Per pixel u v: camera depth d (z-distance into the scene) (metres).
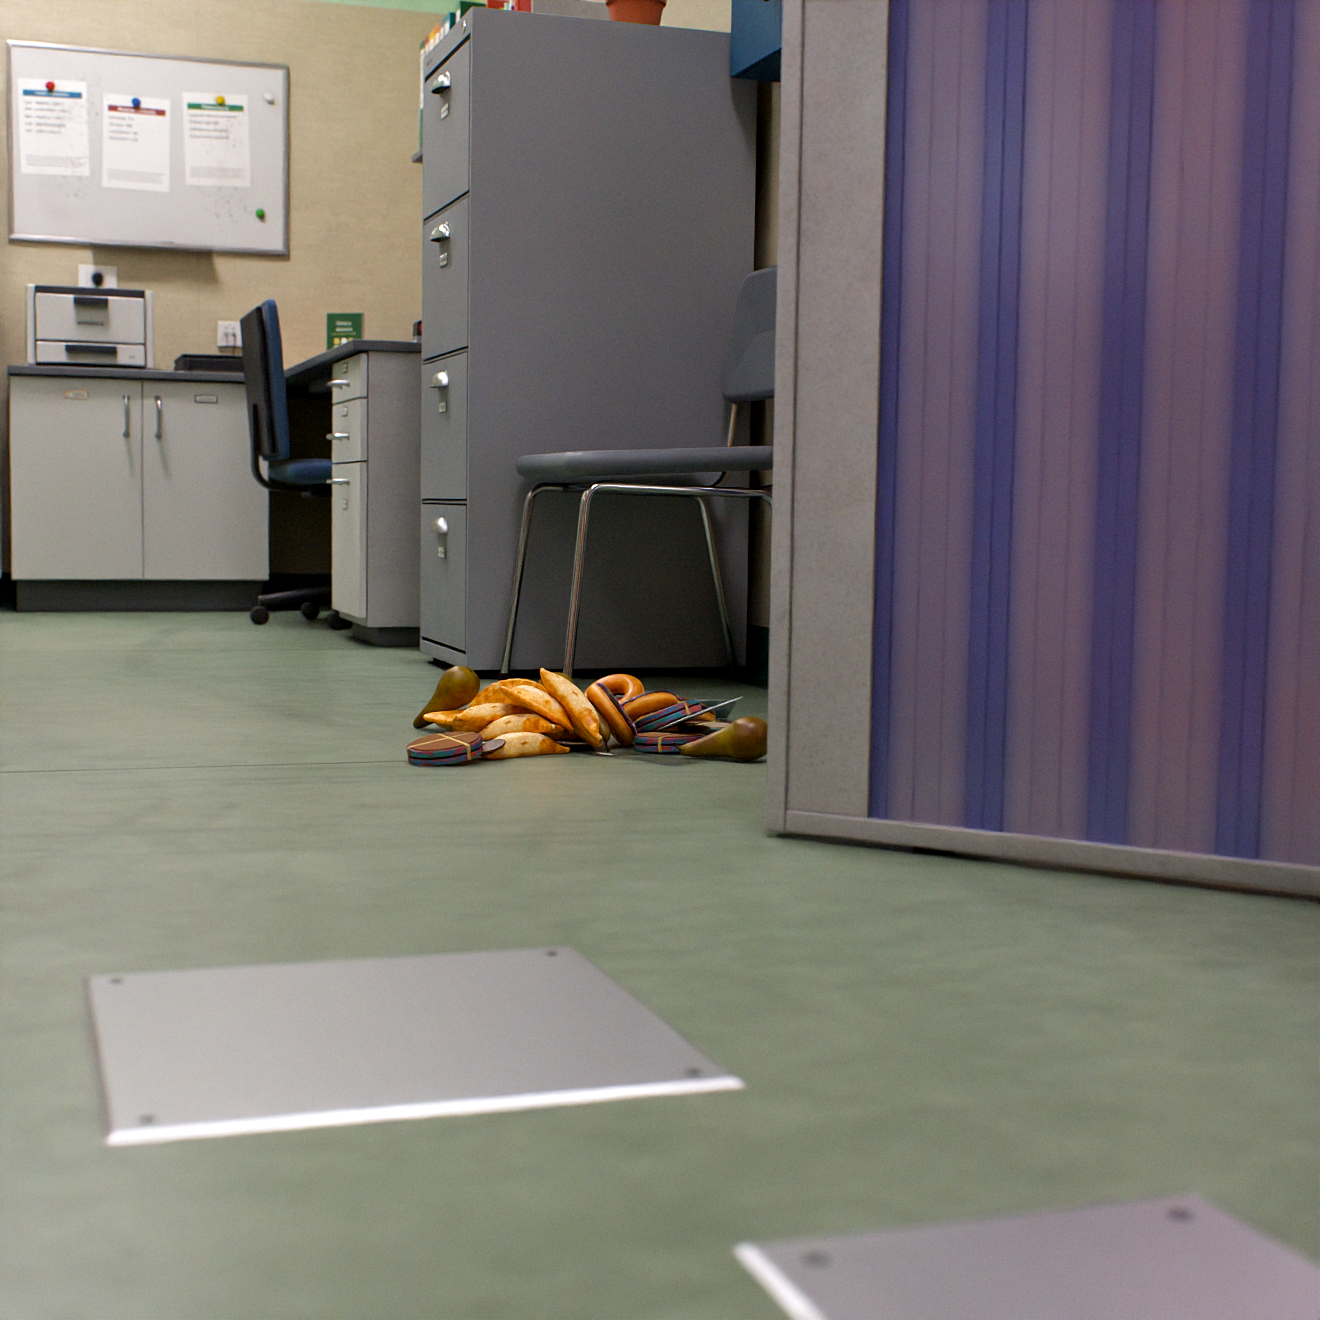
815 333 2.008
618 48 3.833
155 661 4.161
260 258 6.381
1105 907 1.733
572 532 3.886
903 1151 1.065
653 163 3.876
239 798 2.280
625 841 2.032
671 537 3.955
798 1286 0.871
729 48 3.908
